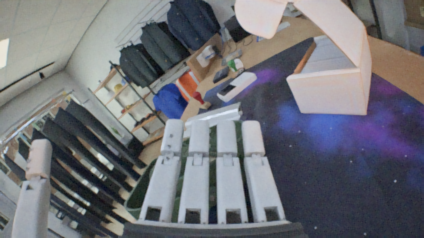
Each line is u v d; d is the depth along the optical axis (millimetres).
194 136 122
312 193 169
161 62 2468
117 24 2499
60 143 1211
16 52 1324
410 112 147
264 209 83
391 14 1250
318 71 222
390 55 233
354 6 1882
